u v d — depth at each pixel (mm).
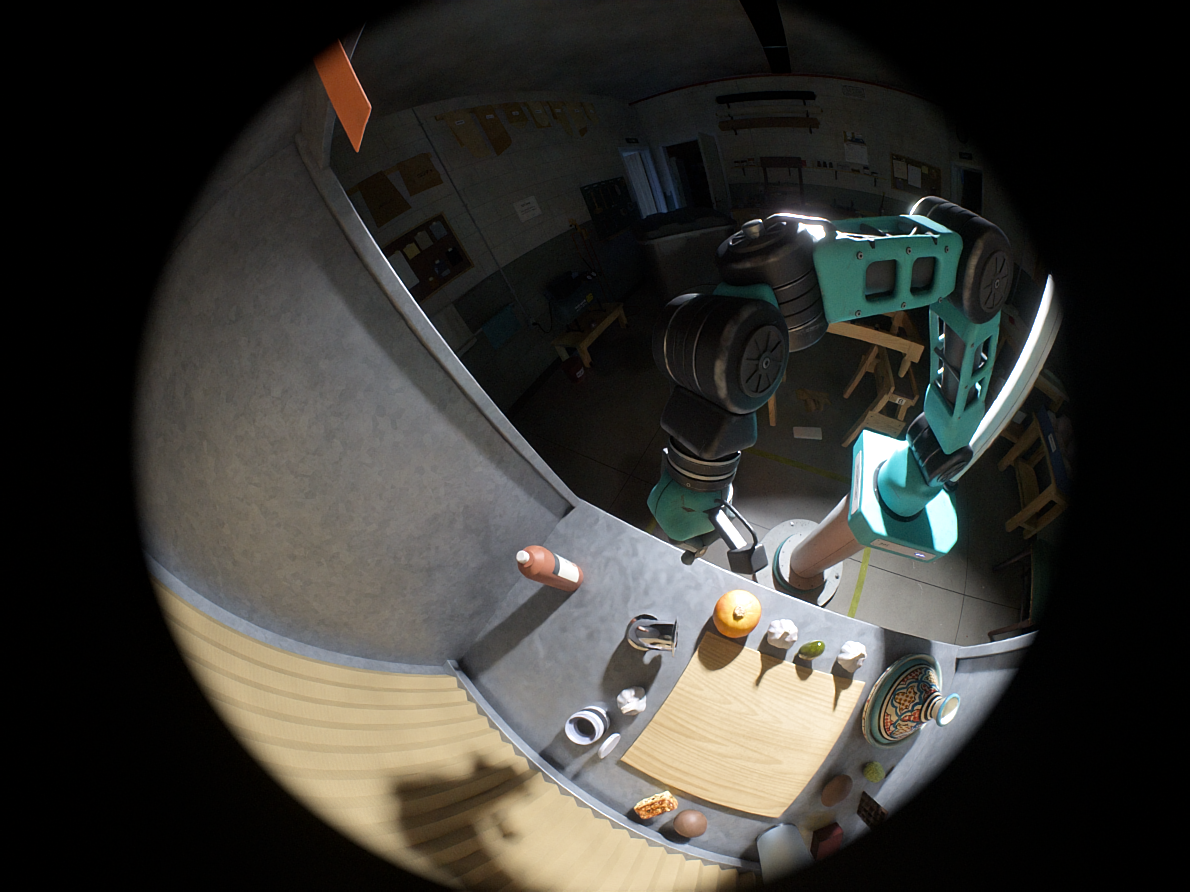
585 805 180
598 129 2000
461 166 1290
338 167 605
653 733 292
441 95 720
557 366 2836
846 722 163
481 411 408
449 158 1182
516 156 1568
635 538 576
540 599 548
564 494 627
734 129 1856
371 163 775
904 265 85
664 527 211
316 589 218
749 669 320
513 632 509
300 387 189
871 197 1496
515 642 492
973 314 63
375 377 270
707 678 337
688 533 201
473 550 469
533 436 2283
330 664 189
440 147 1073
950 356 130
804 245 109
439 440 371
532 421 2420
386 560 323
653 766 242
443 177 1242
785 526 1137
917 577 645
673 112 2052
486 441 443
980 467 619
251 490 140
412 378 313
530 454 510
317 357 199
